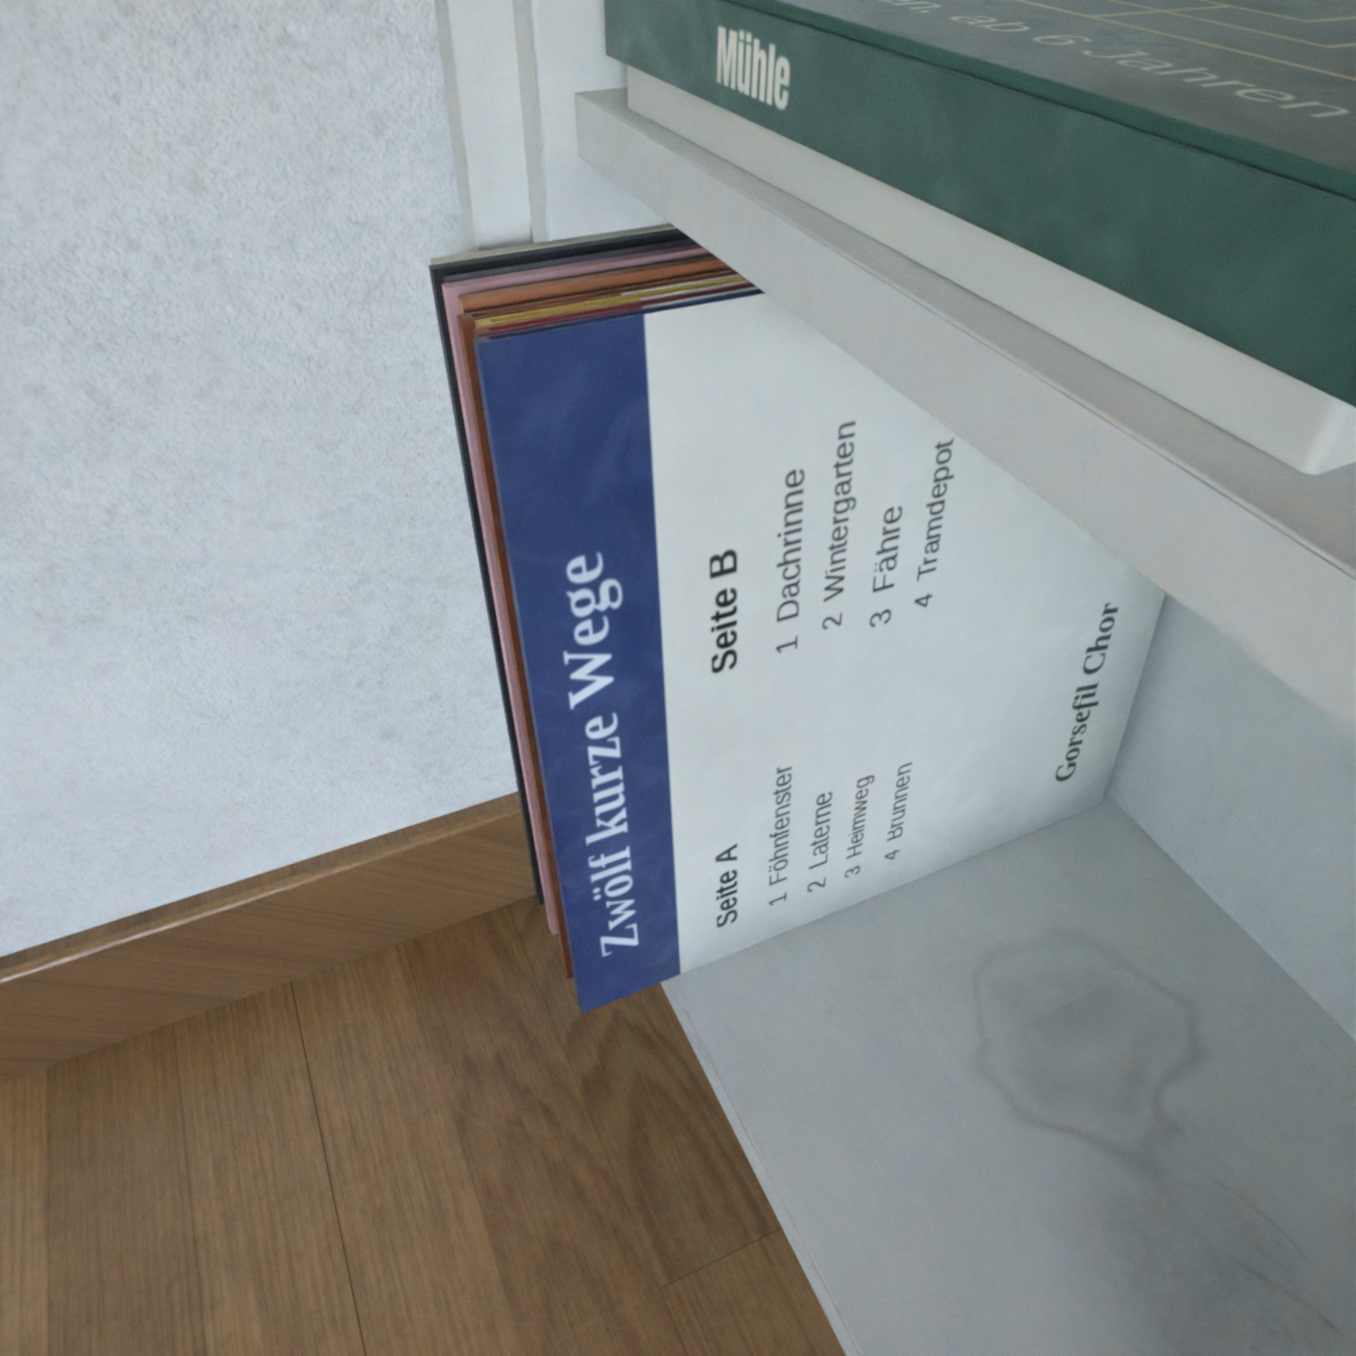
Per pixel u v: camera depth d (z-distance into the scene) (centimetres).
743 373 32.1
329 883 55.3
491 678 52.8
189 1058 55.5
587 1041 56.5
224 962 55.6
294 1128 52.7
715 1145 52.2
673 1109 53.6
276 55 32.3
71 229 32.9
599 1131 52.7
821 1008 47.2
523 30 30.5
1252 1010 47.1
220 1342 45.3
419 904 59.6
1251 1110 43.6
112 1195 50.0
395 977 59.4
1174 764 51.8
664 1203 50.0
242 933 54.8
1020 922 50.8
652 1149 52.0
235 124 33.0
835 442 35.1
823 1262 39.1
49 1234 48.6
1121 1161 41.9
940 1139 42.7
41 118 30.7
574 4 29.8
